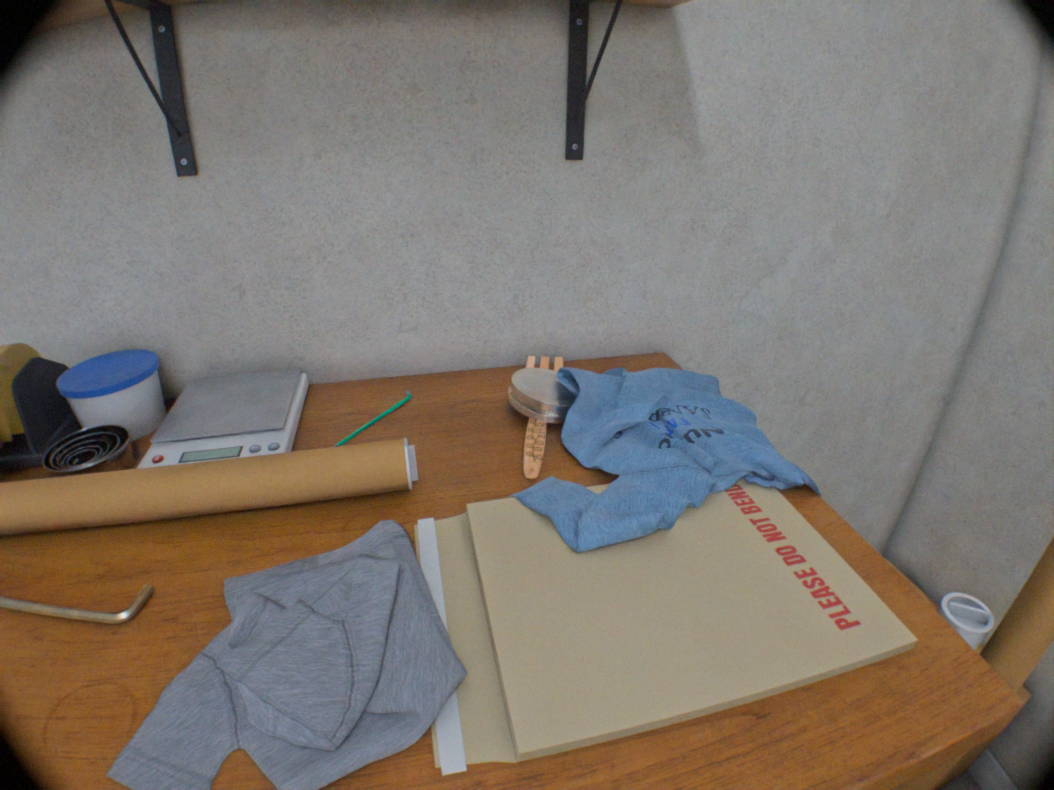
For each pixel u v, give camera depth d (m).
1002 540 1.019
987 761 1.023
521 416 0.699
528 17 0.618
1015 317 0.955
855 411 1.069
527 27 0.623
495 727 0.345
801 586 0.440
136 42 0.528
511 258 0.757
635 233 0.782
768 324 0.915
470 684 0.373
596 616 0.414
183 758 0.310
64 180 0.572
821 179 0.809
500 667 0.374
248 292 0.693
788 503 0.535
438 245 0.724
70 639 0.381
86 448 0.563
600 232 0.769
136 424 0.627
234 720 0.337
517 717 0.341
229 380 0.707
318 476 0.514
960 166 0.855
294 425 0.643
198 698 0.345
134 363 0.641
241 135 0.605
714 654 0.384
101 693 0.345
